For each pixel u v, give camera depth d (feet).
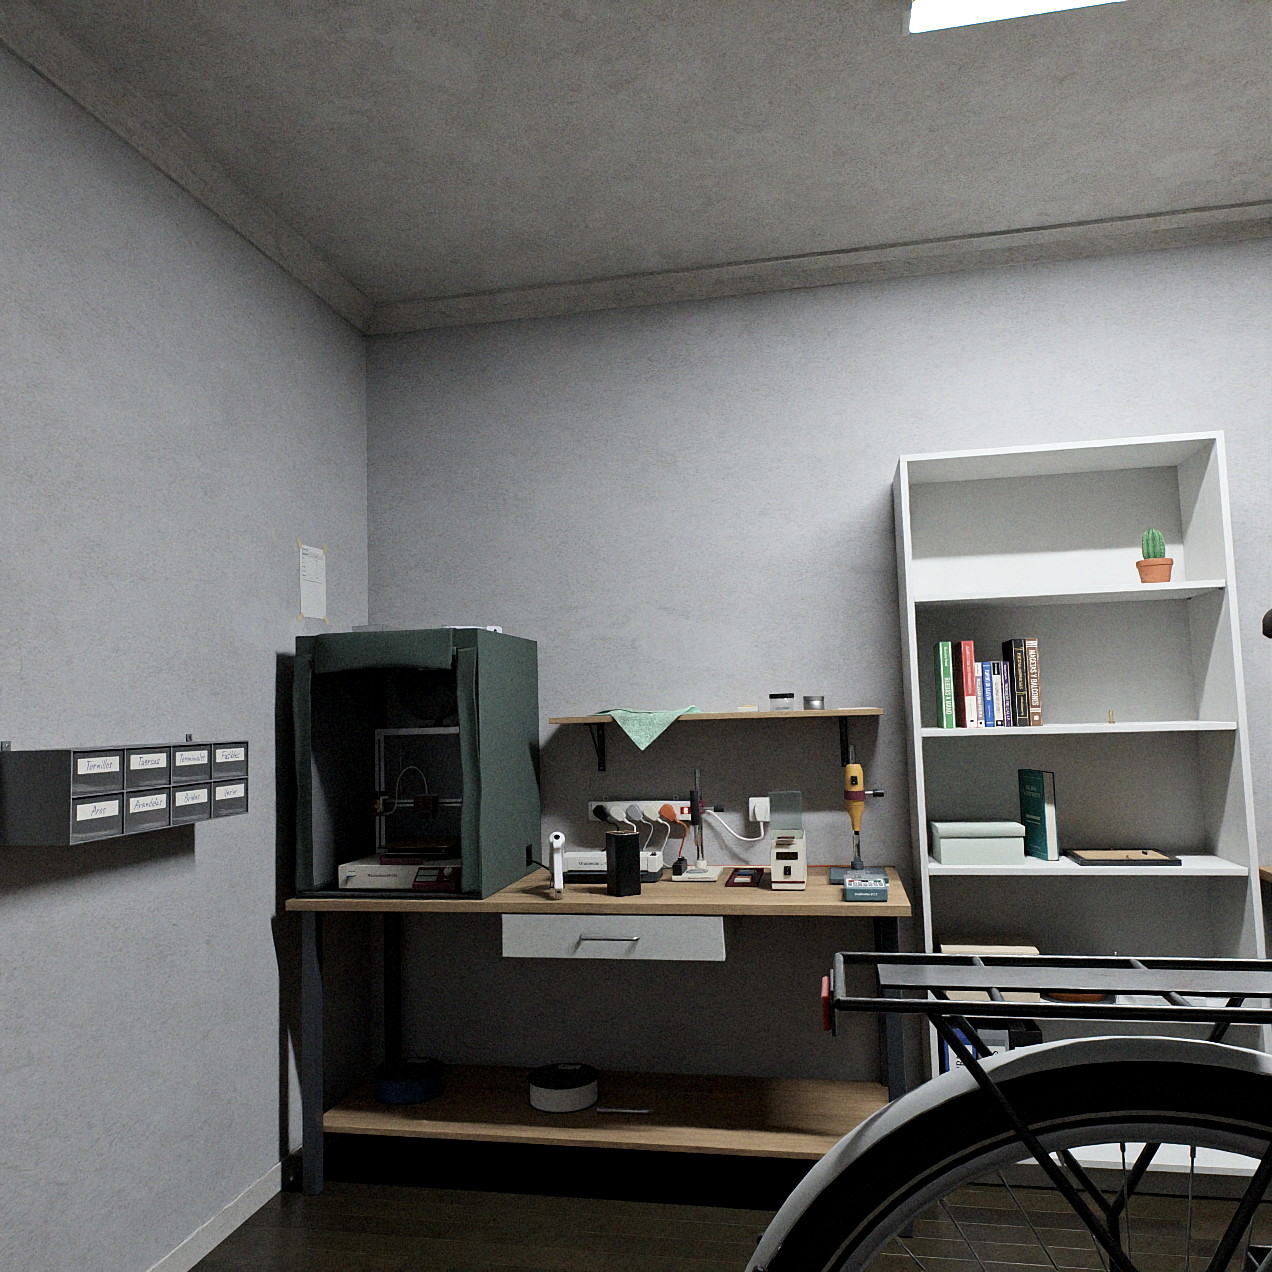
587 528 10.454
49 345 6.521
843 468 9.977
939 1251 7.384
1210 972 2.455
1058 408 9.616
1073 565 9.441
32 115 6.467
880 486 9.892
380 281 10.311
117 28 6.476
